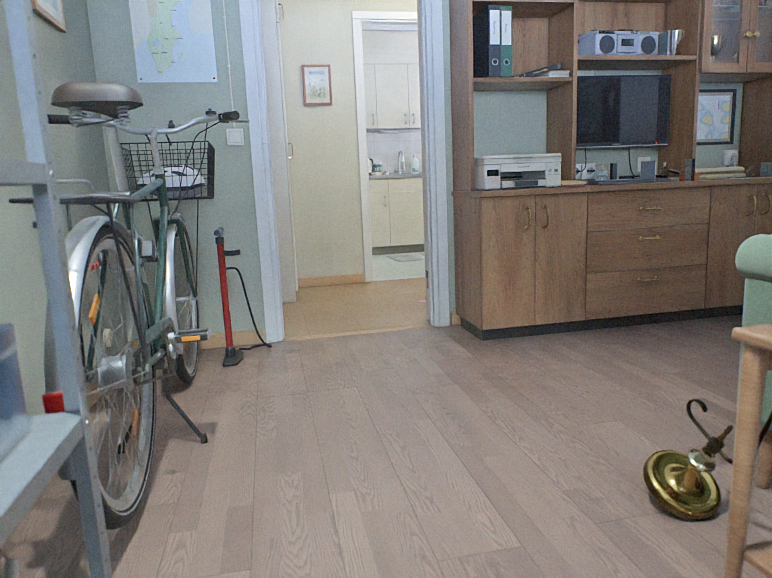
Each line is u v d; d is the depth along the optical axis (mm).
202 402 2172
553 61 2955
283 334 3023
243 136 2783
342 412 2016
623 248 2844
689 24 2932
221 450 1761
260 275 2918
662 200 2843
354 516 1377
